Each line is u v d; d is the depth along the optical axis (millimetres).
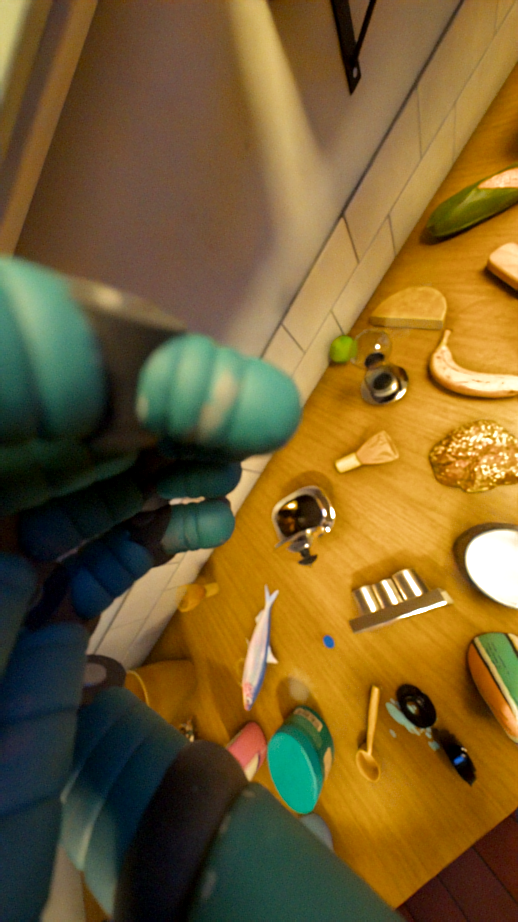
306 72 285
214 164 276
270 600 551
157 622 701
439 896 881
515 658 284
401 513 436
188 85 234
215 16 224
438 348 432
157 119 233
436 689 363
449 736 324
